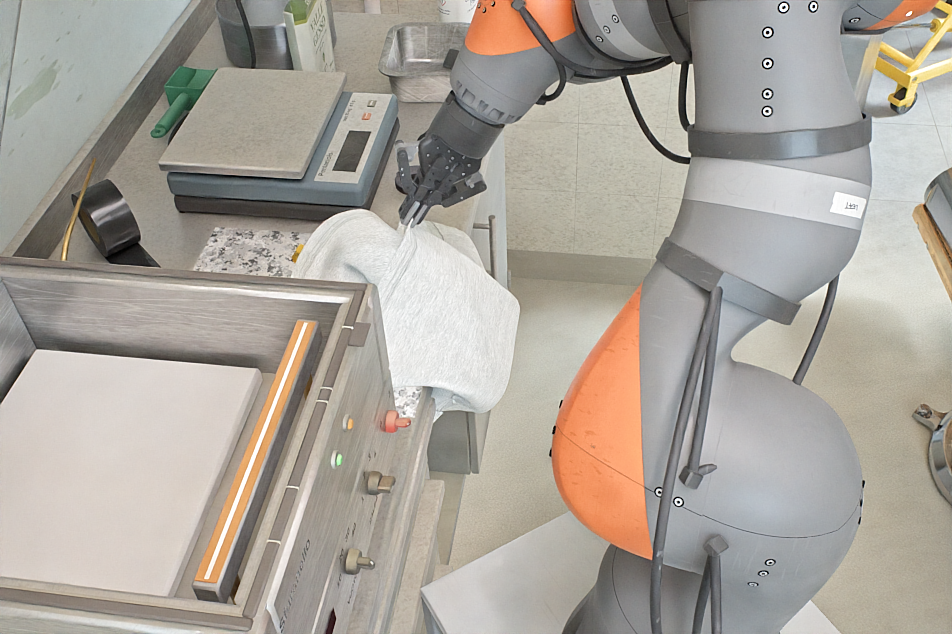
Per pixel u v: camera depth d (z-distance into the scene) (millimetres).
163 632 706
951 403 2290
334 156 1427
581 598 1112
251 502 800
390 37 1682
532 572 1138
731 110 715
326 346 905
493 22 1049
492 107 1095
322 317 966
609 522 763
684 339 731
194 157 1392
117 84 1592
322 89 1508
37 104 1380
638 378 742
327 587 863
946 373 2356
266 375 1035
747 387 744
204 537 895
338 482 873
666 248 762
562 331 2510
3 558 864
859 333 2462
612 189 2412
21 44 1334
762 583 753
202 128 1444
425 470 1377
